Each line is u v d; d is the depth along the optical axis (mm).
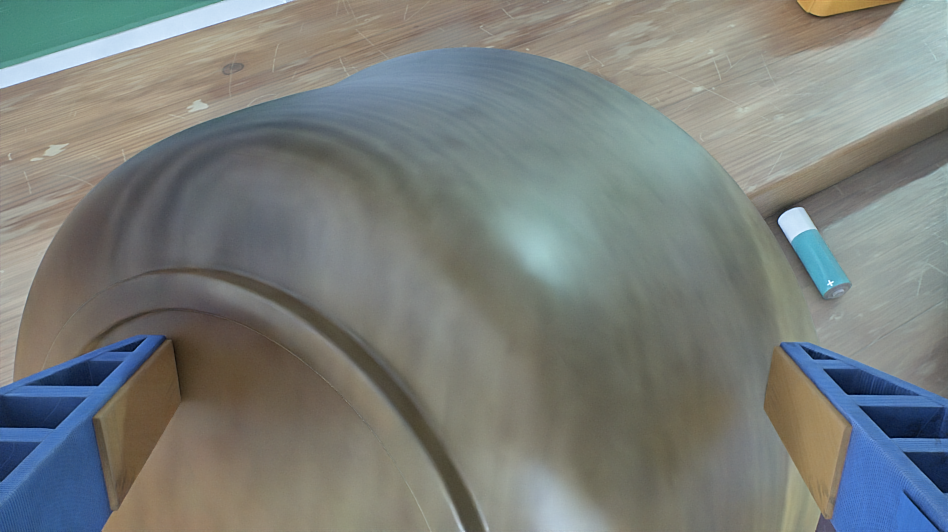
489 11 449
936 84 432
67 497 94
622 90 163
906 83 431
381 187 110
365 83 149
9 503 83
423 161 115
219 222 118
